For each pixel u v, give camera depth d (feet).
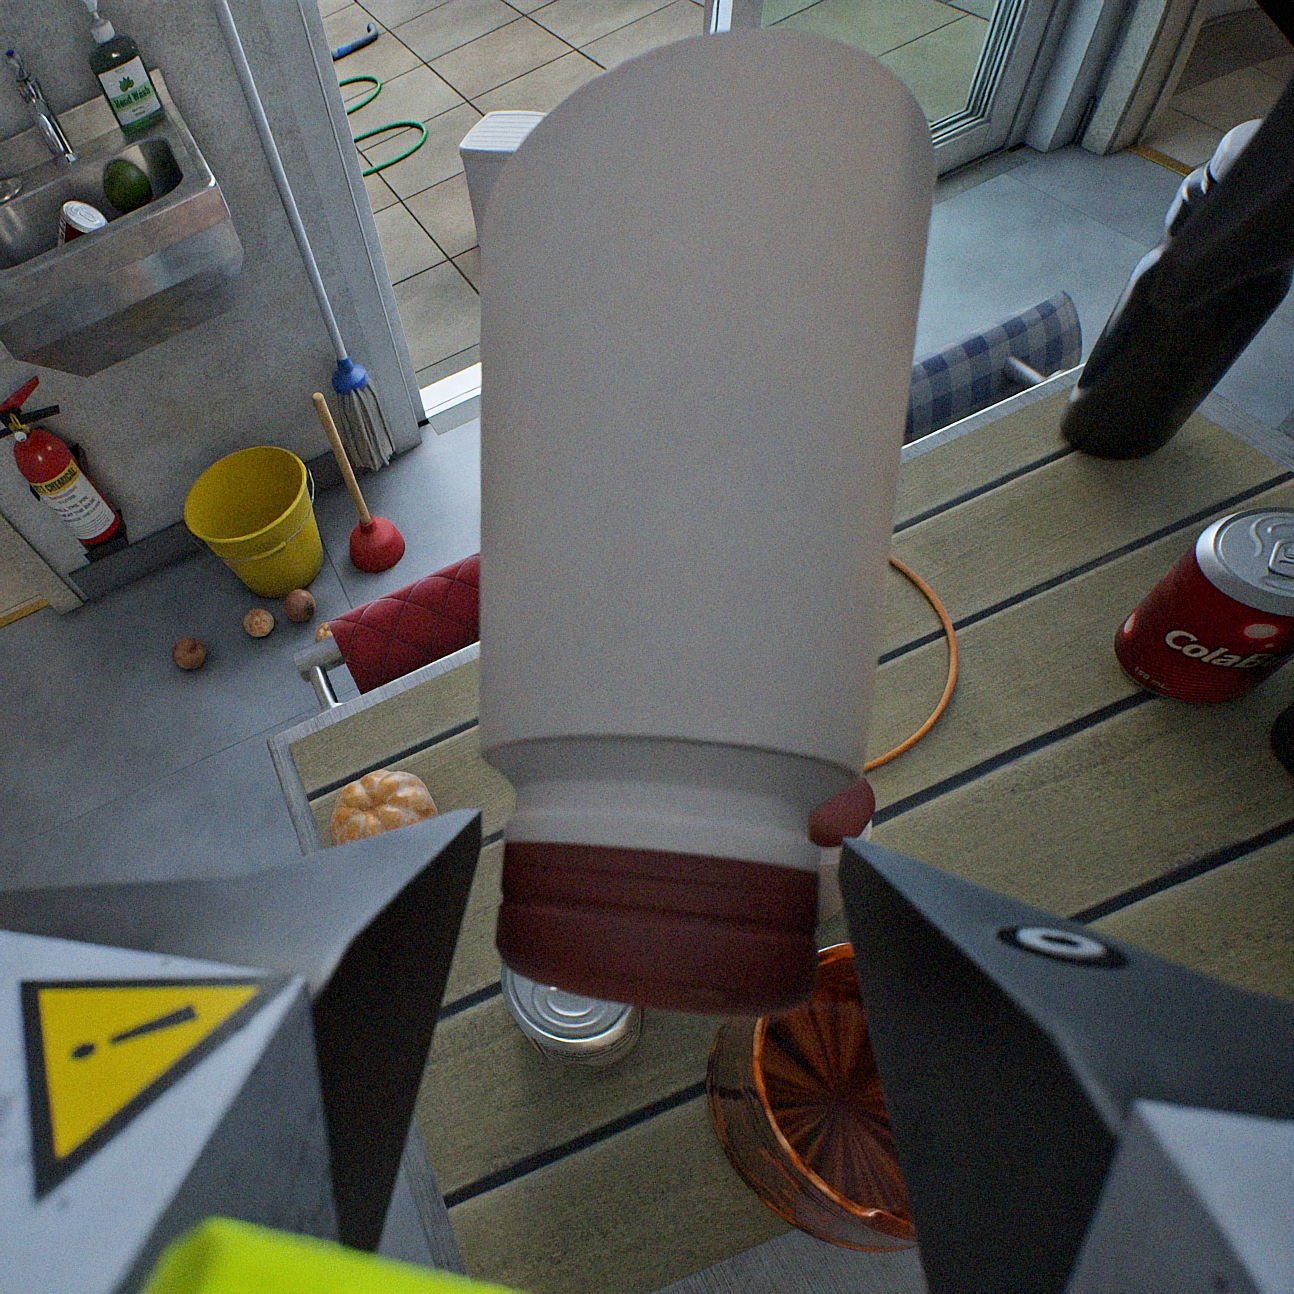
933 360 2.005
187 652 5.931
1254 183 0.217
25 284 3.767
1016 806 1.433
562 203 0.313
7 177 4.332
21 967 0.191
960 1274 0.201
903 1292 1.158
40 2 3.890
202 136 4.531
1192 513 1.627
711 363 0.276
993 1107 0.187
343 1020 0.206
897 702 1.580
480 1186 1.342
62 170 4.232
